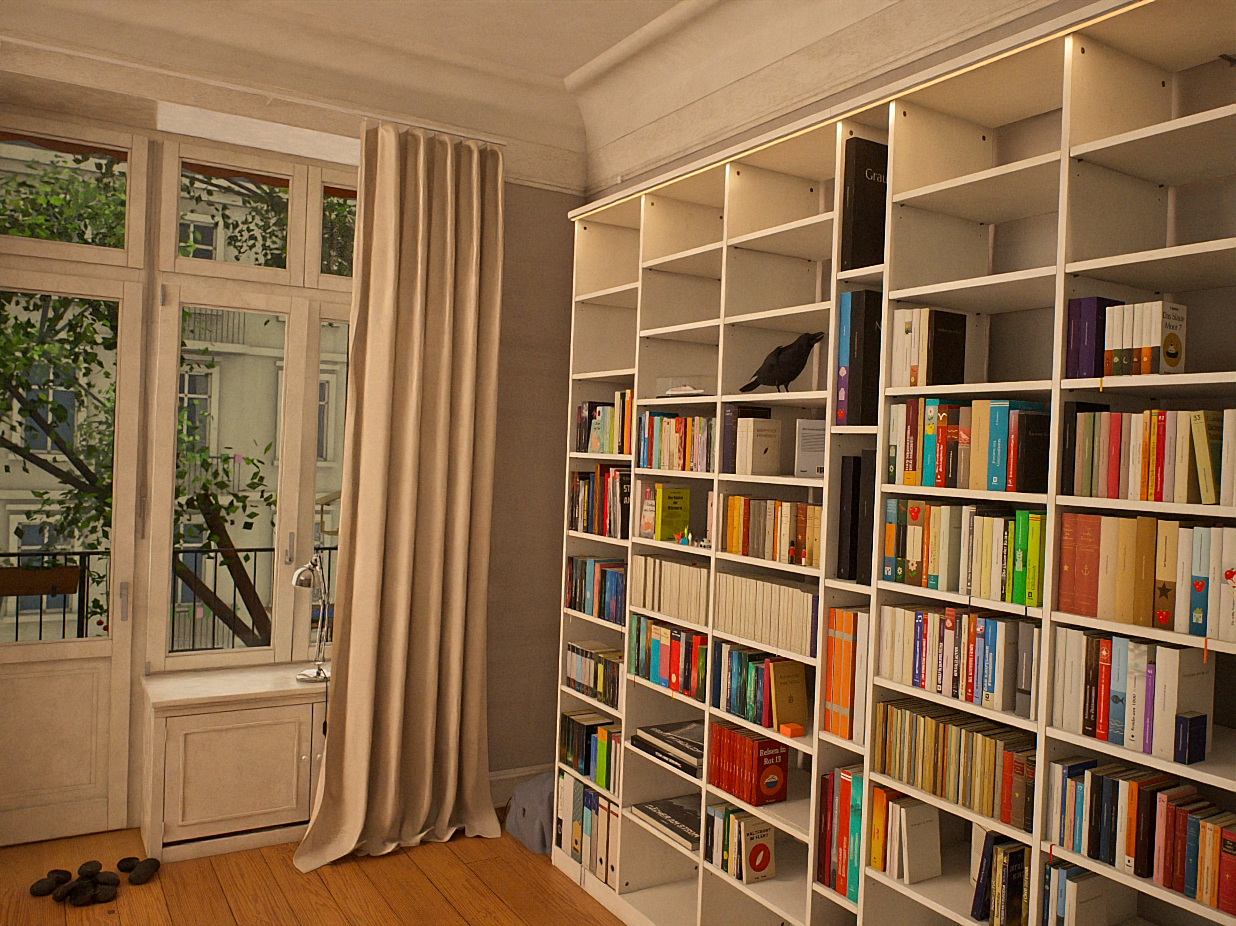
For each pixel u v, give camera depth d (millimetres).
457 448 4305
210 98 3922
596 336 4067
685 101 4090
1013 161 2718
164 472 4198
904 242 2565
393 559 4164
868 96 2569
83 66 3685
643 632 3515
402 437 4173
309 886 3751
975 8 2841
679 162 4137
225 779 4010
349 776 4068
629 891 3621
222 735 4000
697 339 3605
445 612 4319
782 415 3280
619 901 3590
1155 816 1947
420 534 4252
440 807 4321
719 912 3200
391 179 4108
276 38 3956
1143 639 2007
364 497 4110
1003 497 2223
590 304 4048
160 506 4201
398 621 4148
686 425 3337
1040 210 2557
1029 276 2179
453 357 4323
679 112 4147
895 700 2575
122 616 4118
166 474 4203
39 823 4032
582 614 3885
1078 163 2120
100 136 4081
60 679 4078
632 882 3627
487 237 4391
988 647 2264
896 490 2499
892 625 2515
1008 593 2221
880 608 2556
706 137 3952
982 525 2287
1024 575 2190
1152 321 1951
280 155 4482
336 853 4011
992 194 2424
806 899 2903
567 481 4019
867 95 2572
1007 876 2200
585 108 4654
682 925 3381
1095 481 2050
